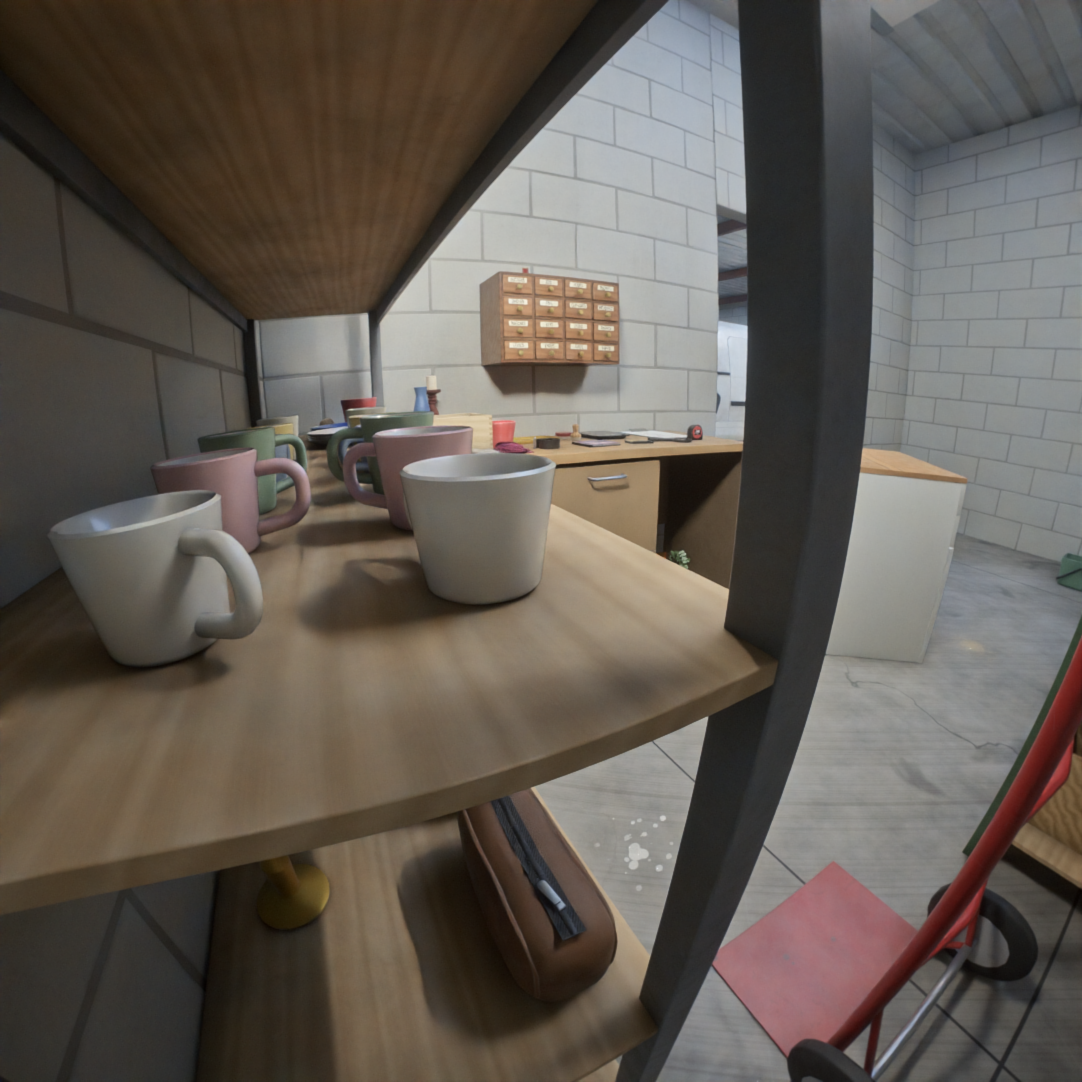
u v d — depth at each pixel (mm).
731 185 2181
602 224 1952
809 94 109
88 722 124
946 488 1419
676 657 178
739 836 206
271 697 150
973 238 2673
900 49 1833
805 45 104
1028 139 2143
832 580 170
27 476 246
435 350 1819
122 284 402
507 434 1733
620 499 1742
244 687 154
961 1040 498
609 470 1687
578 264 1965
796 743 199
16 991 143
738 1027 590
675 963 262
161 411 535
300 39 220
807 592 163
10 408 229
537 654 183
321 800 108
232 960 329
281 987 314
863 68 110
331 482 544
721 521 2176
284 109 293
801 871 880
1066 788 691
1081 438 2336
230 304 930
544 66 276
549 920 308
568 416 2164
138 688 146
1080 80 1668
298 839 101
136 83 222
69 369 305
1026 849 703
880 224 2840
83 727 121
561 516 373
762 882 870
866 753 1211
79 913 203
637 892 883
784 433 154
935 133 2508
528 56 263
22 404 242
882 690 1493
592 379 2165
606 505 1722
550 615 214
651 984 298
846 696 1490
